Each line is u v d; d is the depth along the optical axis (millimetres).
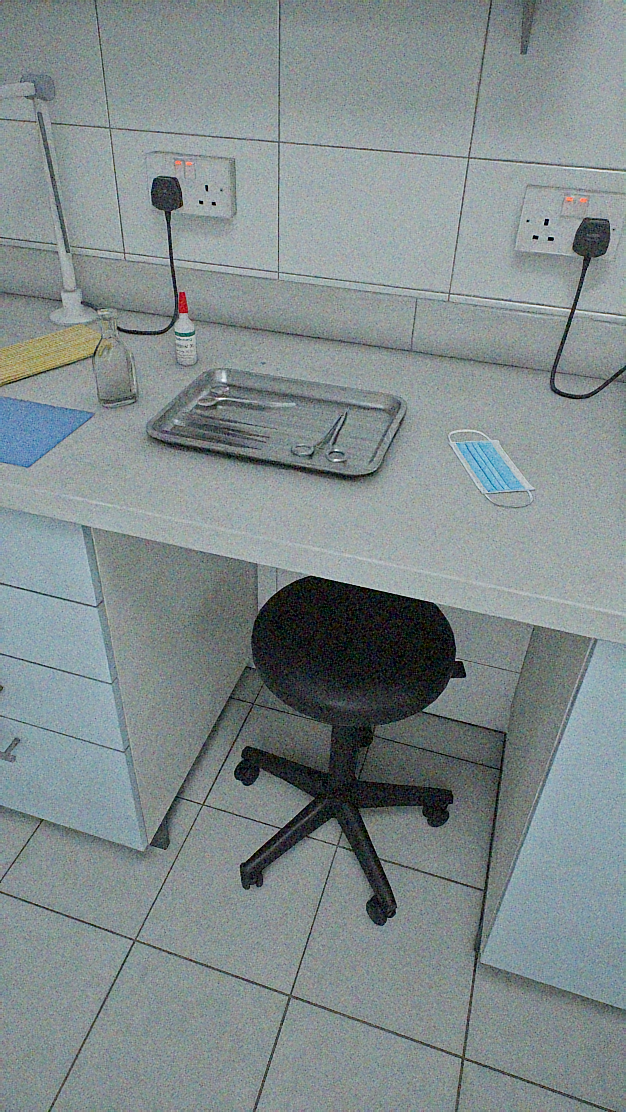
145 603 1148
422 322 1235
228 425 1029
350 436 1013
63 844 1488
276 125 1148
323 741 1715
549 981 1196
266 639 1183
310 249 1241
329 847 1500
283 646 1165
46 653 1103
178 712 1389
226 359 1220
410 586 794
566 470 958
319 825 1446
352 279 1249
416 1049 1215
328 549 804
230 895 1414
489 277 1180
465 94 1049
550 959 1158
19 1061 1184
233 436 994
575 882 1029
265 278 1284
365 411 1077
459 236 1159
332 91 1098
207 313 1346
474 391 1147
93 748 1215
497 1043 1225
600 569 789
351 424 1042
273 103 1131
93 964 1306
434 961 1327
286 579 1685
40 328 1307
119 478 909
